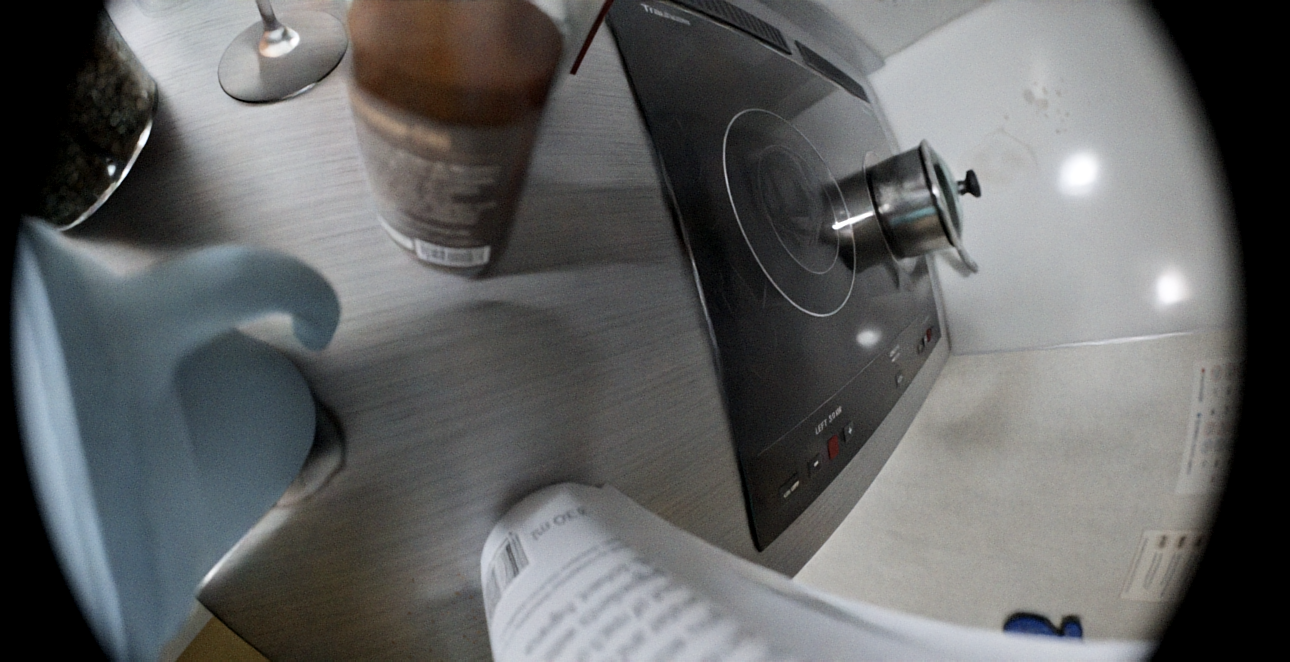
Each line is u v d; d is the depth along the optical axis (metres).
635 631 0.056
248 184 0.088
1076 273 0.297
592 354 0.157
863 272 0.308
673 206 0.191
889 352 0.325
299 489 0.090
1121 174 0.193
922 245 0.348
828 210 0.285
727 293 0.199
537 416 0.141
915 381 0.382
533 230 0.150
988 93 0.339
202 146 0.074
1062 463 0.335
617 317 0.166
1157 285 0.173
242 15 0.075
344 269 0.109
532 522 0.112
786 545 0.213
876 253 0.337
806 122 0.297
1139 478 0.195
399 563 0.104
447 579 0.111
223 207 0.082
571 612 0.067
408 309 0.120
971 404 0.502
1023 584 0.371
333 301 0.066
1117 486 0.232
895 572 0.680
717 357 0.191
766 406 0.206
